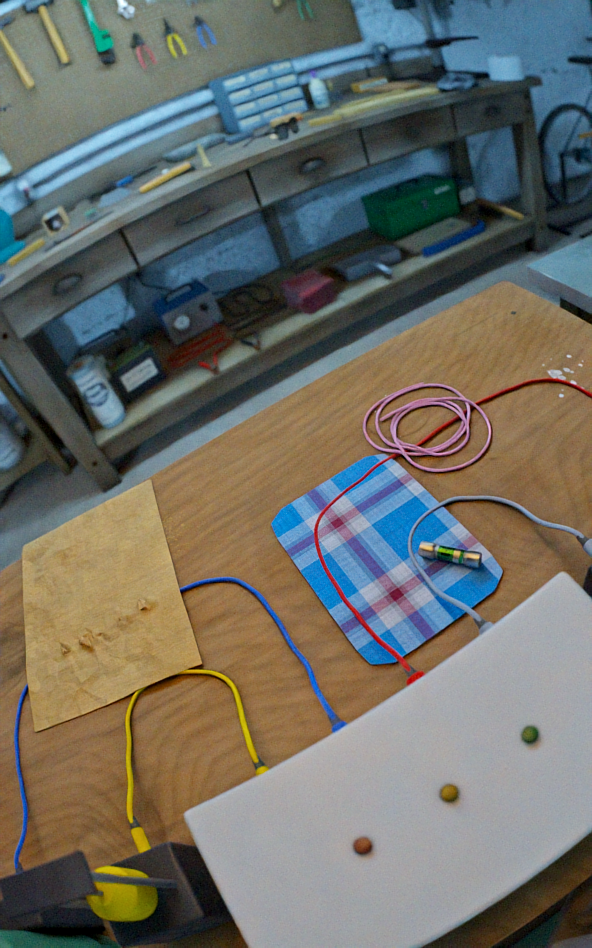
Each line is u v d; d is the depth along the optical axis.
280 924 0.204
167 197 1.420
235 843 0.240
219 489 0.582
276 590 0.479
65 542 0.600
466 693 0.261
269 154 1.461
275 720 0.399
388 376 0.621
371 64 1.925
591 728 0.224
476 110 1.640
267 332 2.018
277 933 0.201
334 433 0.586
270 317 2.088
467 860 0.202
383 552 0.468
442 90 1.608
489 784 0.225
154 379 1.991
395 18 1.790
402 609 0.427
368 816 0.233
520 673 0.258
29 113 1.496
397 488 0.509
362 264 2.071
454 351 0.618
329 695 0.400
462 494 0.485
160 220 1.483
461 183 2.306
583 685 0.240
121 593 0.524
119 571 0.546
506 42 2.035
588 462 0.460
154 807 0.371
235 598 0.486
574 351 0.560
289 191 1.597
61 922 0.265
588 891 0.280
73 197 1.797
